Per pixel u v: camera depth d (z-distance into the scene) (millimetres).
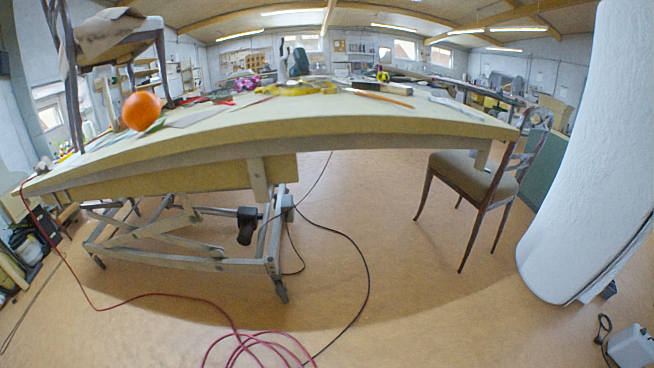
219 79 5944
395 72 2393
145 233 667
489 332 517
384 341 634
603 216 228
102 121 1906
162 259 744
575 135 369
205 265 752
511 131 285
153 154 292
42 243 866
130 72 703
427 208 1309
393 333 658
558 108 684
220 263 742
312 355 617
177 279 908
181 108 689
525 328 443
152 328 630
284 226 1270
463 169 783
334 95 452
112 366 389
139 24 417
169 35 3184
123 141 367
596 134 240
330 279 934
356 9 3845
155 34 514
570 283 363
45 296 498
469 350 489
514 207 1170
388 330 674
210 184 402
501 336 474
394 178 1666
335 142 346
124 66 2114
